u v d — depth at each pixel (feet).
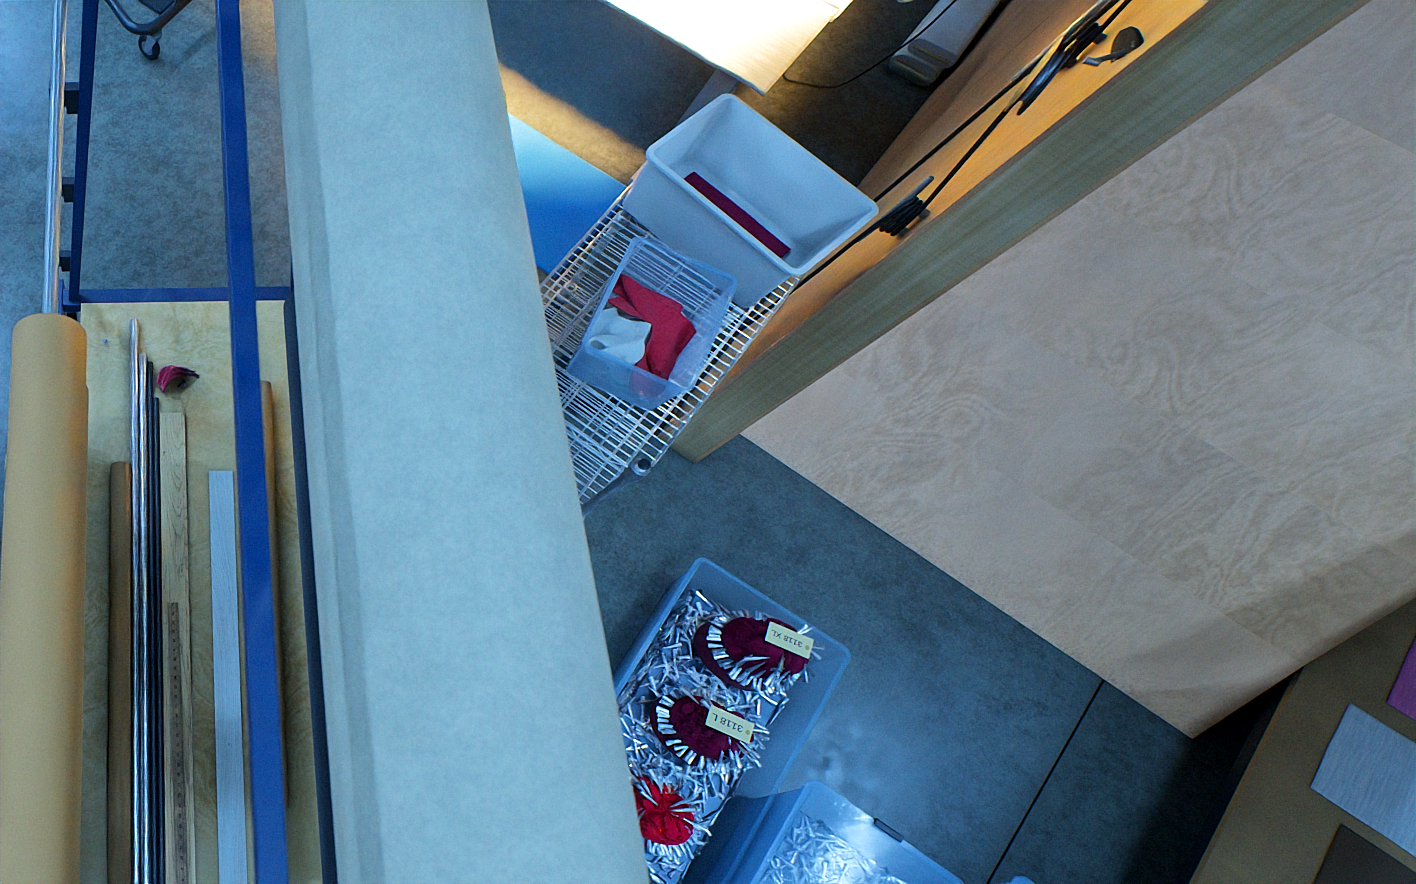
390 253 3.195
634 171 10.130
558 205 9.962
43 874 3.595
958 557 8.379
